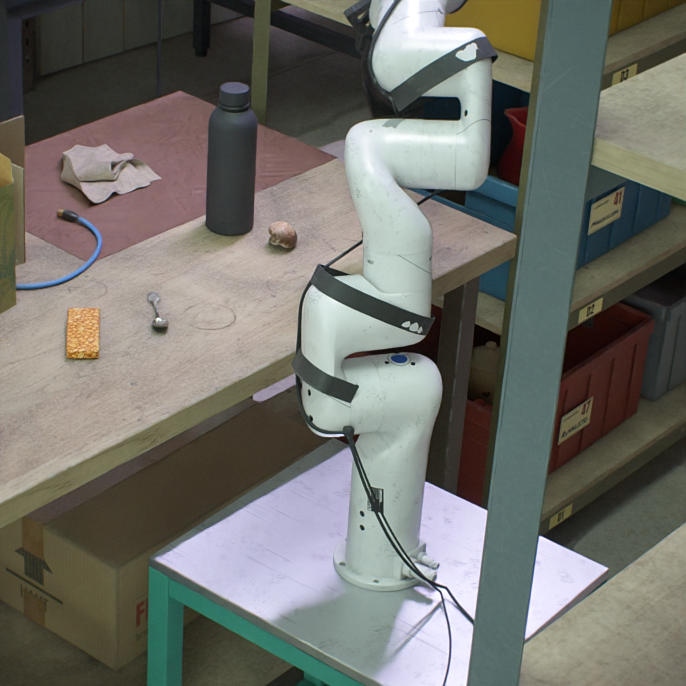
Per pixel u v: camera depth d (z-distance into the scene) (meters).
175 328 2.708
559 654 1.230
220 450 3.208
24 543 3.043
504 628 1.161
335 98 5.509
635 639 1.247
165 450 3.195
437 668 2.392
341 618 2.466
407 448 2.430
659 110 1.029
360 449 2.467
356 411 2.378
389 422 2.403
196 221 2.995
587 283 3.407
